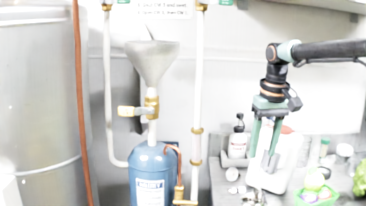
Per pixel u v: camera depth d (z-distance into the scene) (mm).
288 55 538
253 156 662
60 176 656
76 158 699
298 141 732
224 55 961
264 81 622
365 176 657
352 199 702
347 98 976
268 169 754
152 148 749
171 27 947
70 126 674
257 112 616
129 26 950
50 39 589
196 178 779
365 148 1015
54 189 645
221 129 1016
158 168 718
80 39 632
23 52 548
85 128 745
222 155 968
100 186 1086
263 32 939
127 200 1094
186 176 1061
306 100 984
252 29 939
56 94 625
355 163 823
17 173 582
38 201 618
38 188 615
